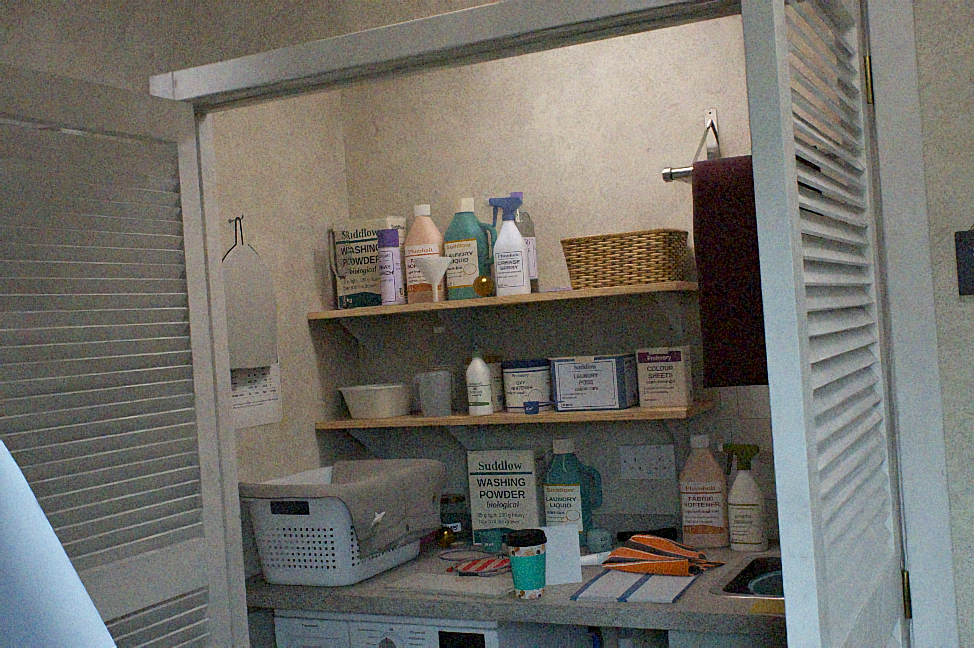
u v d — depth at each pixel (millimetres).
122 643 2161
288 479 2910
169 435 2318
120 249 2213
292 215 3081
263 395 2913
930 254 1781
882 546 1674
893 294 1805
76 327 2099
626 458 2940
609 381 2783
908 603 1815
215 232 2527
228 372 2535
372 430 3230
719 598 2274
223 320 2531
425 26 2165
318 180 3204
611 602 2304
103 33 2545
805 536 1196
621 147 2957
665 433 2926
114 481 2185
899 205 1797
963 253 1763
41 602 77
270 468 2922
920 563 1799
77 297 2109
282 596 2617
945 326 1786
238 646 2485
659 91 2907
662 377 2772
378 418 3068
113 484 2155
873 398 1716
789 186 1204
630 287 2695
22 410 1994
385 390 3055
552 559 2495
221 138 2833
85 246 2137
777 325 1202
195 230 2407
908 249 1793
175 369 2333
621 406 2774
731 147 2830
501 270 2882
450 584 2525
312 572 2643
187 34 2439
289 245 3060
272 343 2887
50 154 2080
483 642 2461
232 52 2388
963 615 1787
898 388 1806
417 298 3105
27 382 1992
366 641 2595
